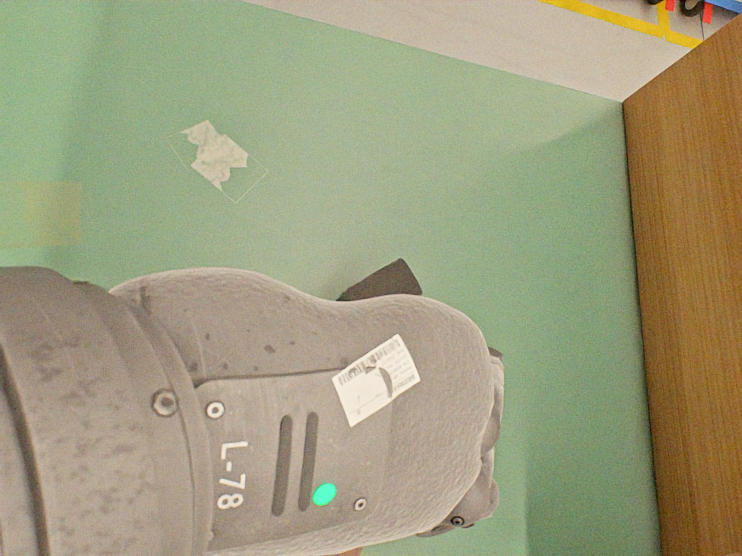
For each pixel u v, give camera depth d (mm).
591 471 409
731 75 402
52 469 55
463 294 411
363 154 413
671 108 455
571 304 440
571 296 442
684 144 437
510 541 375
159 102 373
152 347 74
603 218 474
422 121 438
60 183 340
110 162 352
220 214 367
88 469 57
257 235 371
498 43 1556
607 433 421
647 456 428
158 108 371
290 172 391
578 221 464
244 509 92
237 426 88
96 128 355
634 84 1693
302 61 416
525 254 438
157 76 377
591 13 1710
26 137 340
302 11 1371
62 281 73
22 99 345
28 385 57
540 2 1651
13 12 356
